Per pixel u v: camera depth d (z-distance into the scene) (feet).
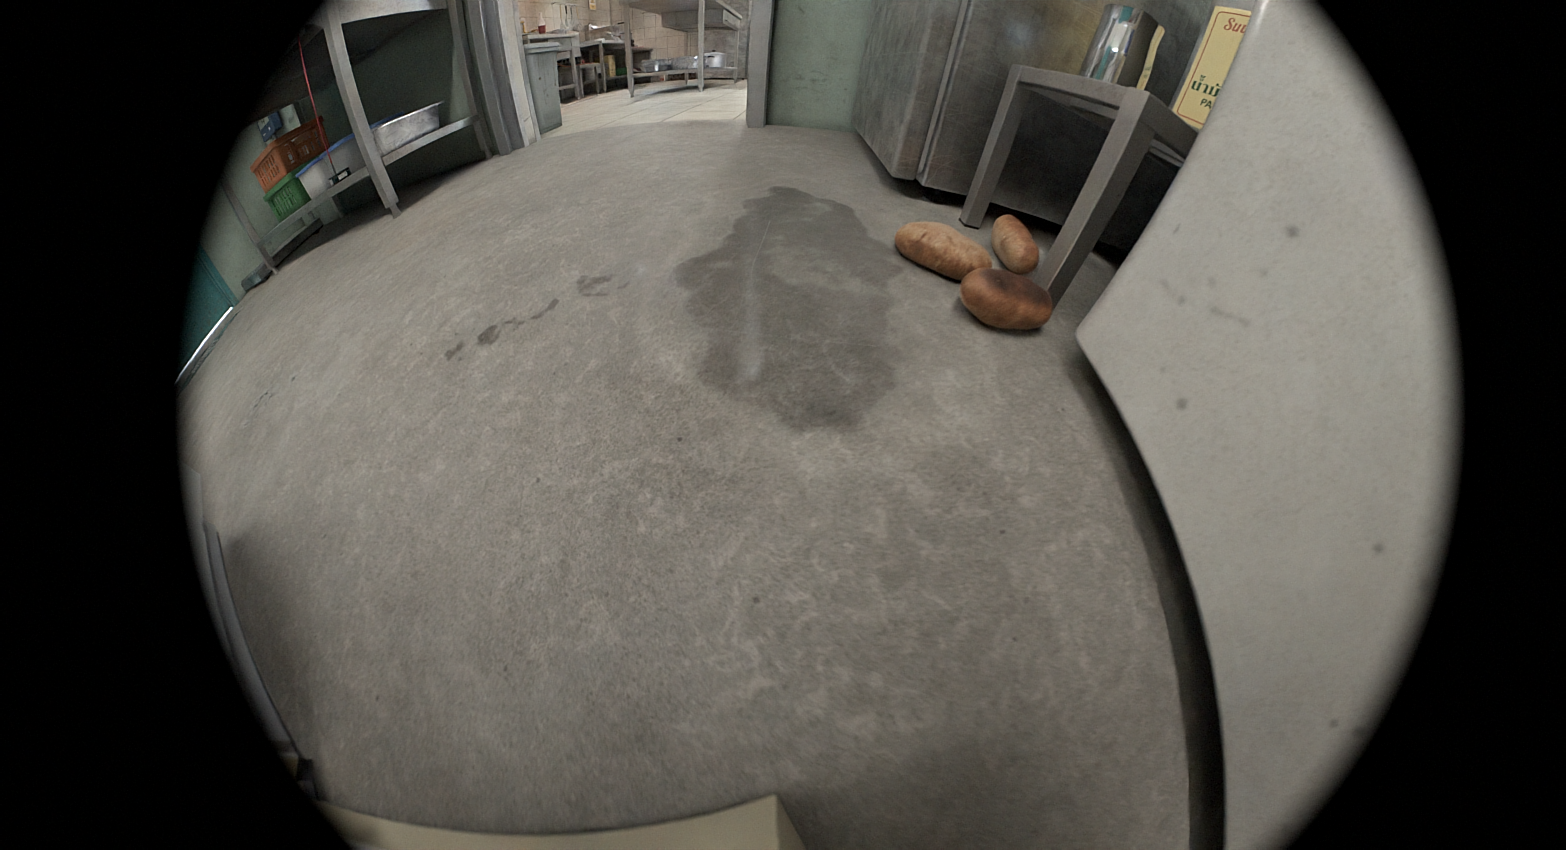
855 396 0.915
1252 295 0.399
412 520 0.505
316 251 1.453
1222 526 0.465
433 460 0.609
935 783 0.397
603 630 0.504
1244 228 0.384
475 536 0.539
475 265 1.154
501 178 2.048
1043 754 0.417
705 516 0.675
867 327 1.095
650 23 10.477
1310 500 0.264
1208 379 0.537
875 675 0.525
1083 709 0.468
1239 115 0.289
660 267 1.190
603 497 0.661
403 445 0.605
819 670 0.524
